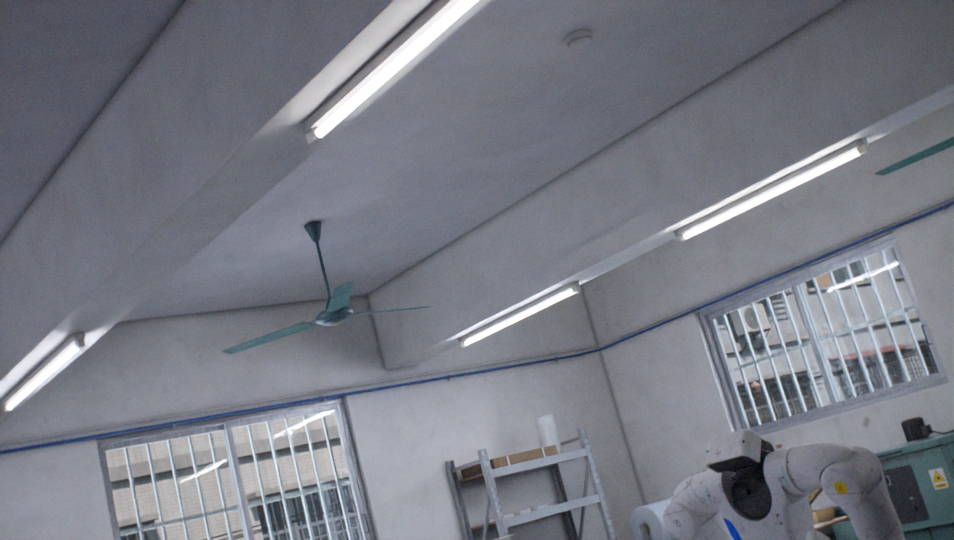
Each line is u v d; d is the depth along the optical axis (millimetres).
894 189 7407
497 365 8964
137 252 4132
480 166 6191
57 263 4771
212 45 3531
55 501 6764
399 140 5460
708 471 2685
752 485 2595
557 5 4450
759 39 5416
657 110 6057
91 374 7151
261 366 7824
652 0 4644
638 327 9261
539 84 5228
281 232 6405
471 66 4814
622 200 6392
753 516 2580
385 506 7975
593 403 9379
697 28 5071
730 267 8492
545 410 9073
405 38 2924
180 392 7434
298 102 3200
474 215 7135
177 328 7580
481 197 6784
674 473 9035
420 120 5274
